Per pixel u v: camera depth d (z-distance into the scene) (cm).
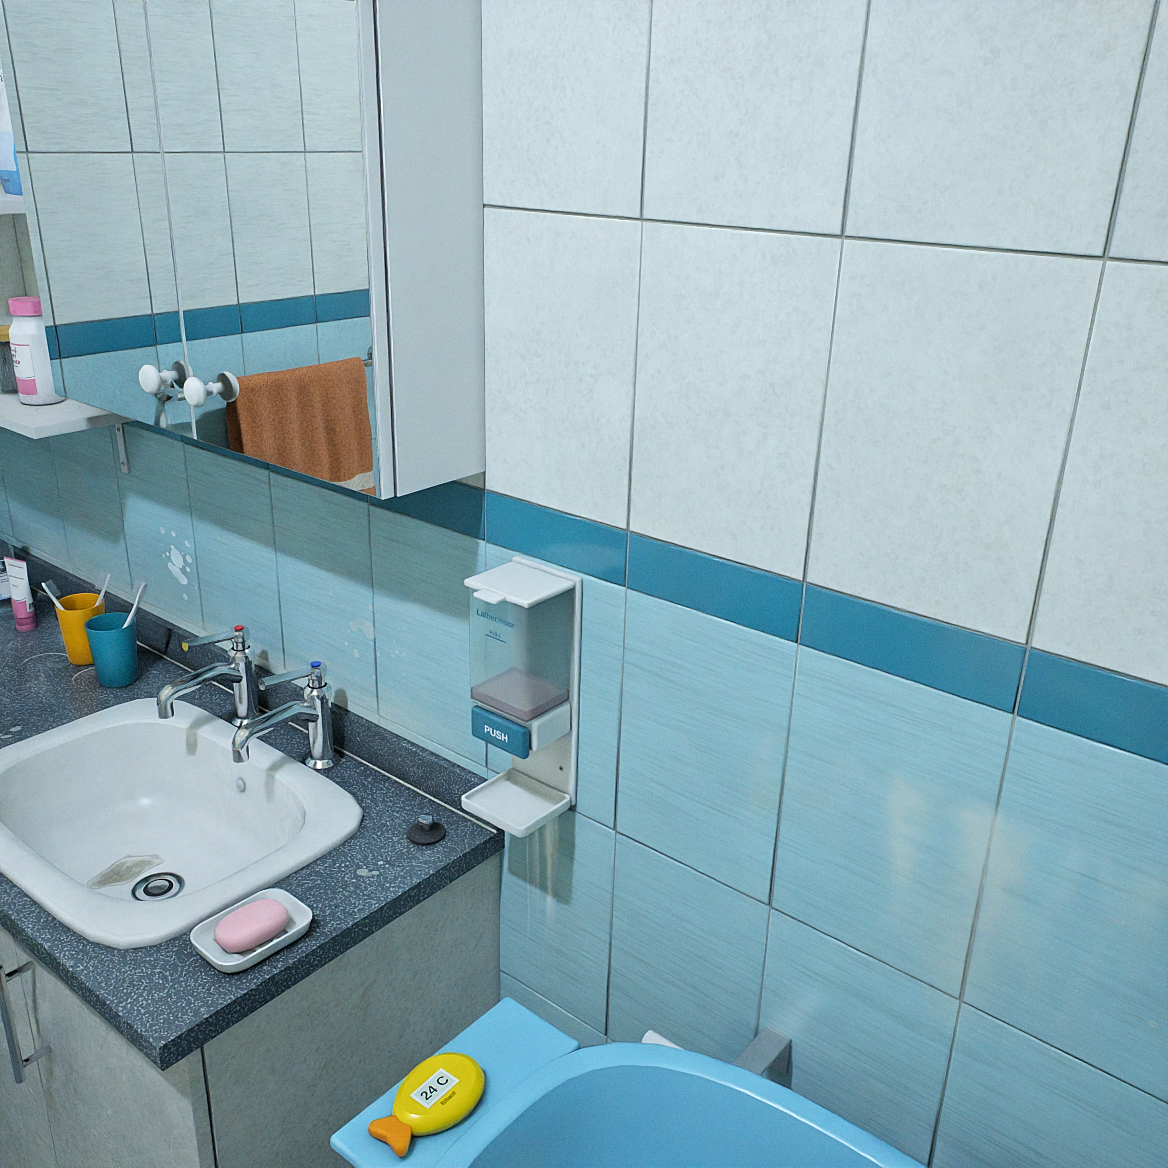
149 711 165.6
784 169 93.9
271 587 161.5
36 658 183.6
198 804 164.0
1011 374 86.8
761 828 115.6
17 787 153.5
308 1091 128.1
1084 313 82.4
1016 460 88.4
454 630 138.1
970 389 89.1
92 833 160.1
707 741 116.9
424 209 110.1
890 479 95.6
